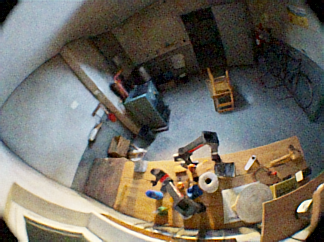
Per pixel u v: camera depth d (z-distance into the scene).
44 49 0.757
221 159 0.877
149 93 2.174
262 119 1.621
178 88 3.565
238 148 1.594
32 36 0.346
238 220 0.482
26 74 0.716
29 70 0.737
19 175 0.258
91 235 0.359
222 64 3.362
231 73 2.849
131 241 0.329
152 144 2.555
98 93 2.031
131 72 3.454
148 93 2.137
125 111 2.533
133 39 2.955
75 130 1.574
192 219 0.653
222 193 0.689
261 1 0.819
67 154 1.343
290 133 1.128
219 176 0.791
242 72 2.651
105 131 2.183
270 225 0.144
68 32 0.959
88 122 1.850
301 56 0.705
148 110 2.292
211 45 5.059
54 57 1.211
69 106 1.527
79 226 0.396
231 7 1.589
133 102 2.168
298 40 0.575
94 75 1.850
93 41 1.962
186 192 0.833
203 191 0.776
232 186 0.686
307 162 0.652
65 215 0.360
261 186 0.357
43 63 1.021
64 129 1.387
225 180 0.747
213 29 5.003
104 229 0.408
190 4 1.937
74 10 0.586
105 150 2.073
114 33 2.777
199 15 4.507
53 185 0.733
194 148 0.689
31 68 0.760
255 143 1.470
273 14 0.798
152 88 2.341
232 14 1.750
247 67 2.678
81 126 1.698
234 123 1.909
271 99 1.708
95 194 1.235
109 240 0.349
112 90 2.250
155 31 2.720
